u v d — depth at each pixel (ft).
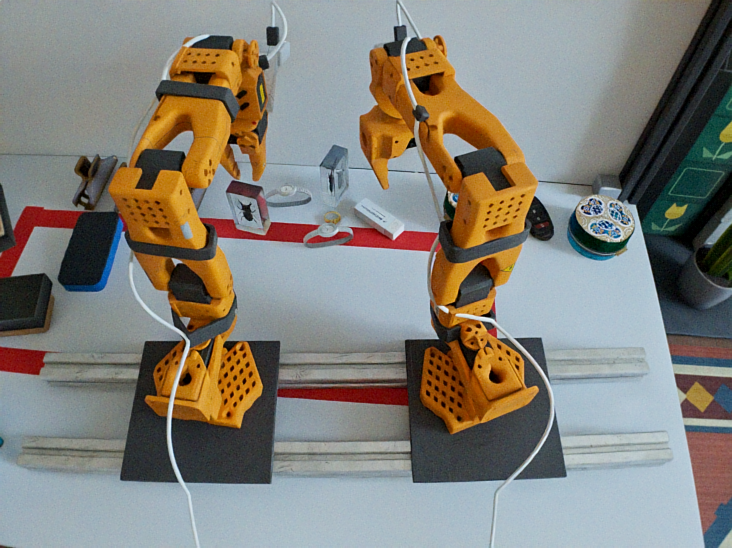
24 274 2.160
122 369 1.837
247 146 1.703
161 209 1.211
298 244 2.240
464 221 1.248
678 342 4.542
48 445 1.690
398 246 2.236
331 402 1.886
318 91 2.108
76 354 1.864
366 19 1.822
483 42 1.859
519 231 1.326
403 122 1.643
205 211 2.333
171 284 1.508
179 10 1.832
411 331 2.032
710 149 4.110
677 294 4.768
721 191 4.458
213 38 1.470
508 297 2.111
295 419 1.853
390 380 1.844
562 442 1.710
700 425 4.130
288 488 1.730
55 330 2.024
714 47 1.680
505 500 1.710
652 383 1.919
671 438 1.810
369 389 1.911
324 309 2.080
